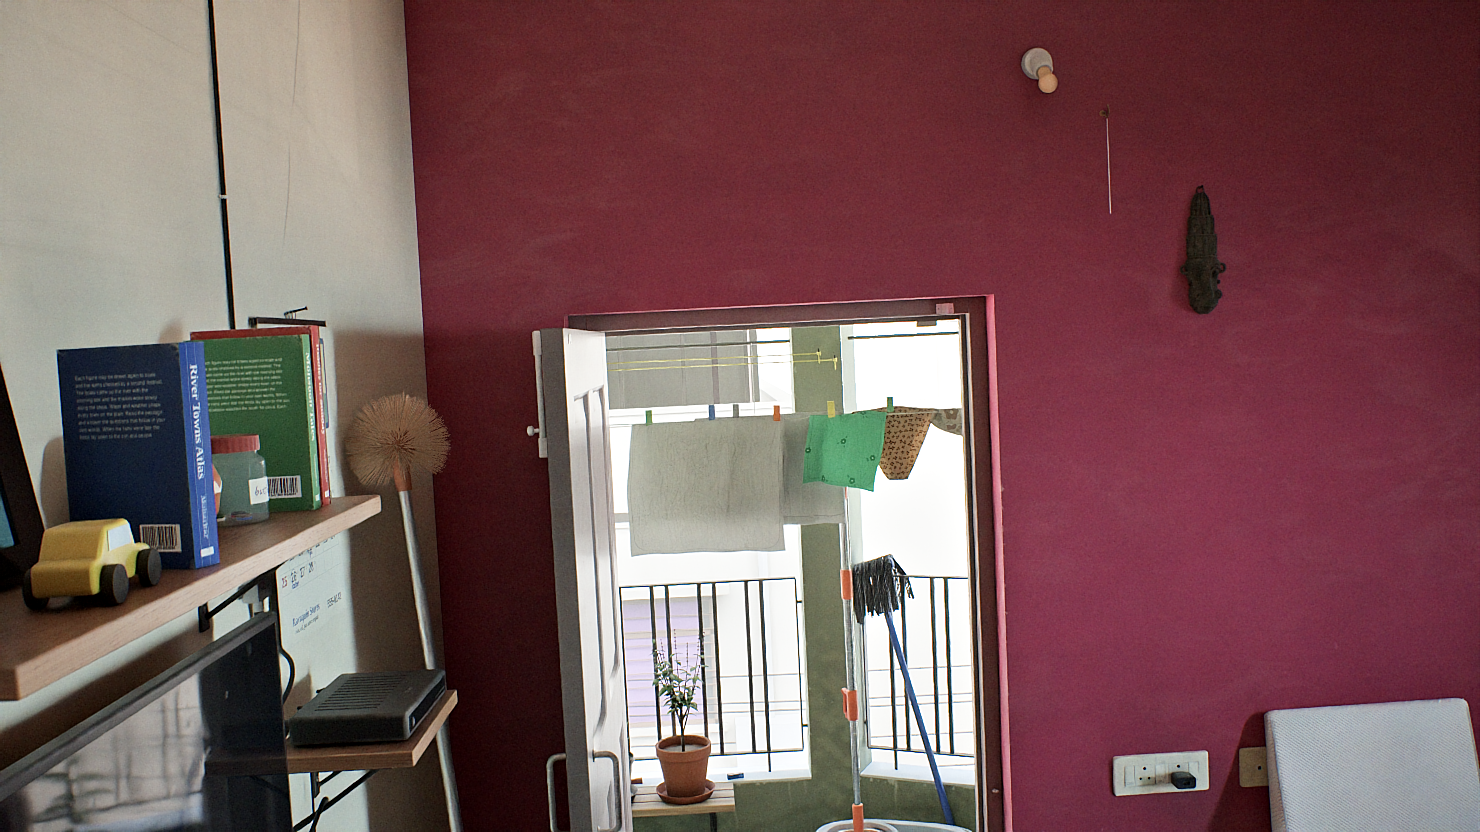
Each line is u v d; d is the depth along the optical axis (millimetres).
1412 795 2701
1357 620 2765
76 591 837
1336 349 2727
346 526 1335
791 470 3633
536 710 2721
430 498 2653
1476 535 2762
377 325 2286
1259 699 2769
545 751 2727
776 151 2665
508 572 2701
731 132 2660
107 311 1234
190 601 922
